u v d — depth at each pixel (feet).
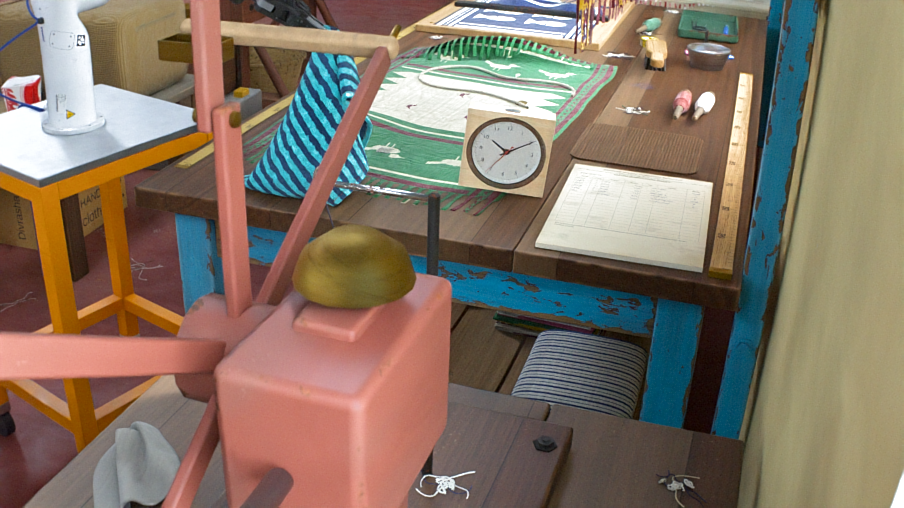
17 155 5.520
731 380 4.018
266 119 5.434
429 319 1.425
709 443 3.124
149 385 6.406
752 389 4.520
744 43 7.516
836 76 2.724
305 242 1.696
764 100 8.473
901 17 1.588
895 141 1.502
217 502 2.691
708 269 3.849
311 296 1.359
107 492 2.814
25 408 7.218
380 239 1.388
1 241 9.850
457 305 7.500
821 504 1.614
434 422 1.546
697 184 4.616
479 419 3.096
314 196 1.707
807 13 3.310
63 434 6.948
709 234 4.156
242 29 2.014
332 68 4.244
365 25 19.145
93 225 10.177
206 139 6.169
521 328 7.092
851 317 1.702
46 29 5.599
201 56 1.327
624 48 7.160
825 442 1.730
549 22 7.607
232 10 13.165
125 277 7.455
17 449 6.749
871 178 1.725
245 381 1.253
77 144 5.695
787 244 3.848
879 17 1.891
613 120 5.557
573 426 3.209
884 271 1.428
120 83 9.504
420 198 2.456
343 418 1.218
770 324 4.068
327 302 1.347
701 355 8.183
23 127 5.987
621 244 3.982
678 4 9.536
